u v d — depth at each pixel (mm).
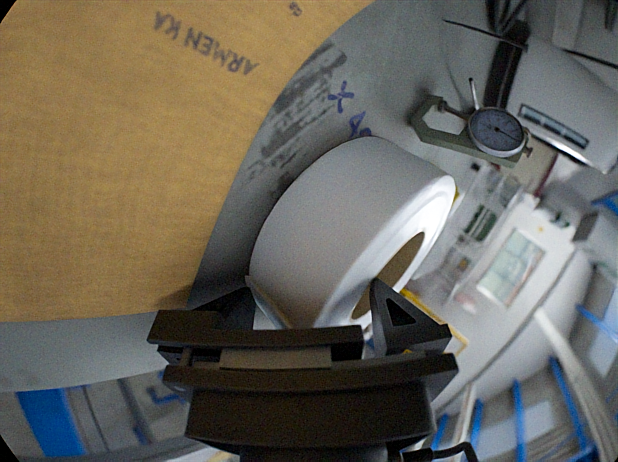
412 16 114
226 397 73
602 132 174
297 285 121
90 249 70
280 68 81
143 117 62
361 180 122
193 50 59
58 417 539
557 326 3944
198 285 128
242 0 54
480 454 2973
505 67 229
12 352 52
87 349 90
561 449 1602
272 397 73
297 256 122
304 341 86
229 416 68
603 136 176
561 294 3982
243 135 92
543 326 3335
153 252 92
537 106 233
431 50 146
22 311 52
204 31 57
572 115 199
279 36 71
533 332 4290
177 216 92
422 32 128
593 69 233
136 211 78
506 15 185
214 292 140
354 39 102
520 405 3410
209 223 105
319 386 72
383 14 102
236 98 80
